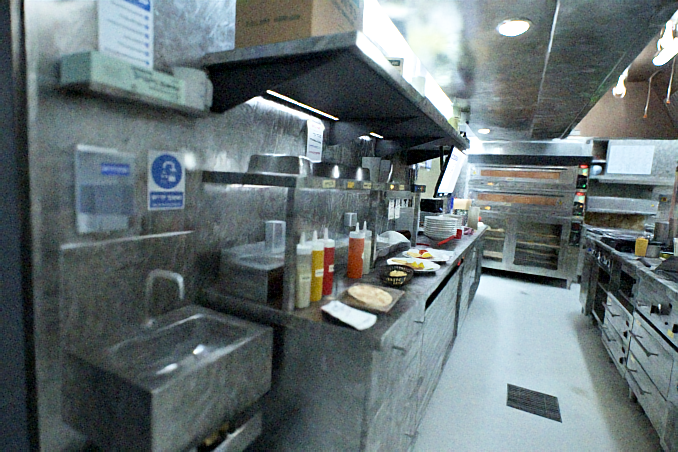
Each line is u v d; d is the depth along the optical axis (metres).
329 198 2.076
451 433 1.903
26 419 0.863
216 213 1.304
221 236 1.338
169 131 1.097
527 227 5.930
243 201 1.426
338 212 2.201
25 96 0.774
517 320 3.655
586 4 1.180
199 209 1.232
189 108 0.978
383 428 1.138
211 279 1.315
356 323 1.024
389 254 2.132
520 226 5.976
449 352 2.457
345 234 2.326
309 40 0.995
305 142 1.787
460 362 2.692
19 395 0.845
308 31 1.060
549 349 3.014
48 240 0.839
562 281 5.440
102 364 0.821
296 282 1.135
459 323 2.815
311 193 1.889
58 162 0.842
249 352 0.991
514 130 4.133
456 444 1.823
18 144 0.803
